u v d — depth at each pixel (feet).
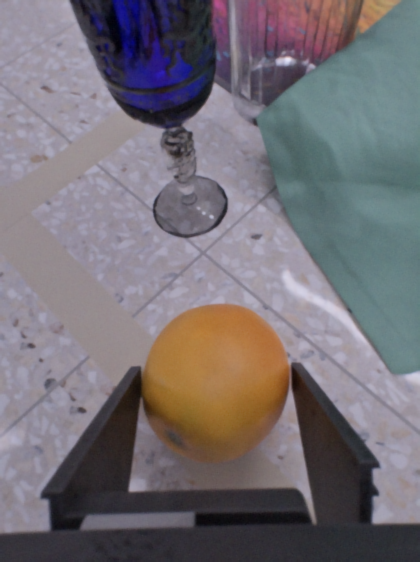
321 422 0.362
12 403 0.640
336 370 0.618
